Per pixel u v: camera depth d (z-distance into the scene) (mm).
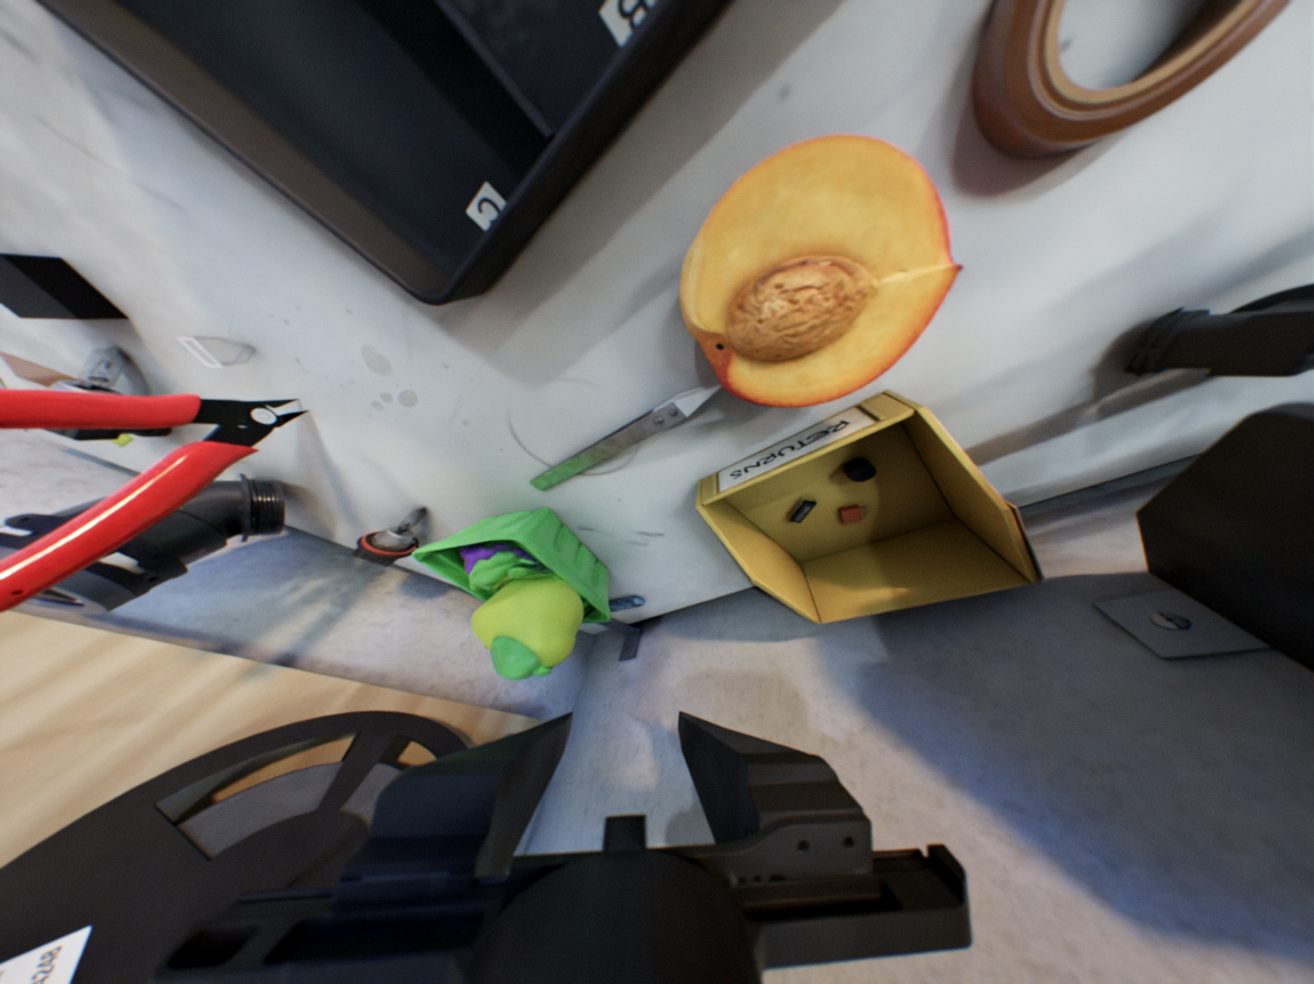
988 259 102
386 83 83
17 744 144
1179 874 95
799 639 224
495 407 155
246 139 82
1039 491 169
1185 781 104
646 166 93
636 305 119
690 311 99
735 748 106
